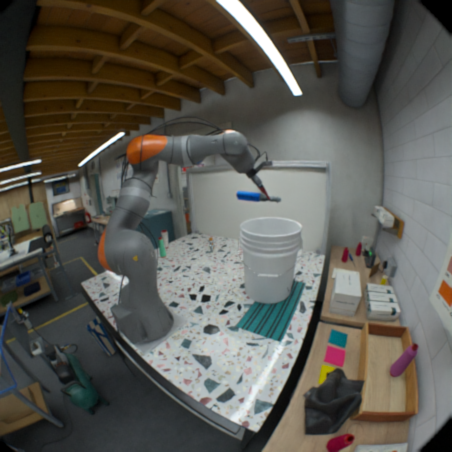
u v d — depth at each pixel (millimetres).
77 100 1293
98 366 1146
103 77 992
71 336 1423
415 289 462
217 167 1616
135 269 565
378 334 499
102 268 3136
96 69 867
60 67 658
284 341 599
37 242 2102
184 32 735
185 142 686
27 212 2967
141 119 2495
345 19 256
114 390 942
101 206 5431
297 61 1184
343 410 255
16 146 1323
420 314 357
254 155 1853
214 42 951
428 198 427
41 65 519
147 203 674
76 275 2818
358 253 1218
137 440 551
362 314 663
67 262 3359
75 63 742
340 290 720
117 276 1168
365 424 179
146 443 543
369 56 393
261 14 623
